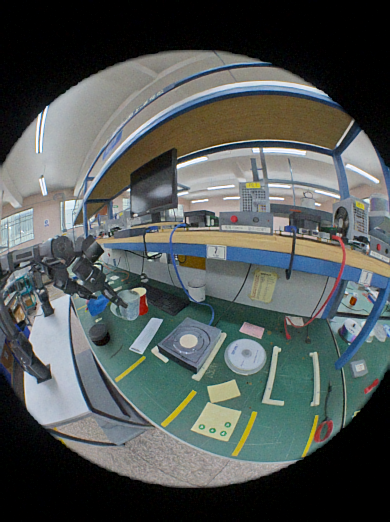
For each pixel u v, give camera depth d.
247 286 0.552
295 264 0.180
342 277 0.122
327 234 0.169
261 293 0.519
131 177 0.568
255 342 0.340
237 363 0.278
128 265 1.055
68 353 0.244
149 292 0.695
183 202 8.583
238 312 0.529
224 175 4.109
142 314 0.522
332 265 0.134
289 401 0.123
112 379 0.214
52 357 0.181
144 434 0.258
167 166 0.429
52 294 1.846
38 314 0.351
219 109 0.165
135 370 0.264
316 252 0.150
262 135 0.259
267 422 0.093
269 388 0.178
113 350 0.319
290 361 0.243
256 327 0.424
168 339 0.358
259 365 0.257
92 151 1.136
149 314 0.534
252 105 0.114
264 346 0.331
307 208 0.397
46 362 0.141
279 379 0.201
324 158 0.923
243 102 0.111
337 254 0.122
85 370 0.498
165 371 0.276
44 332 0.265
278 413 0.105
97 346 0.315
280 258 0.195
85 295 0.385
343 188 0.166
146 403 0.171
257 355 0.290
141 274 0.921
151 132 0.274
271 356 0.285
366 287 0.388
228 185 4.311
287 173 2.756
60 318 0.407
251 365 0.262
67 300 0.590
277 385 0.185
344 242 0.119
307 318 0.396
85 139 0.848
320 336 0.277
